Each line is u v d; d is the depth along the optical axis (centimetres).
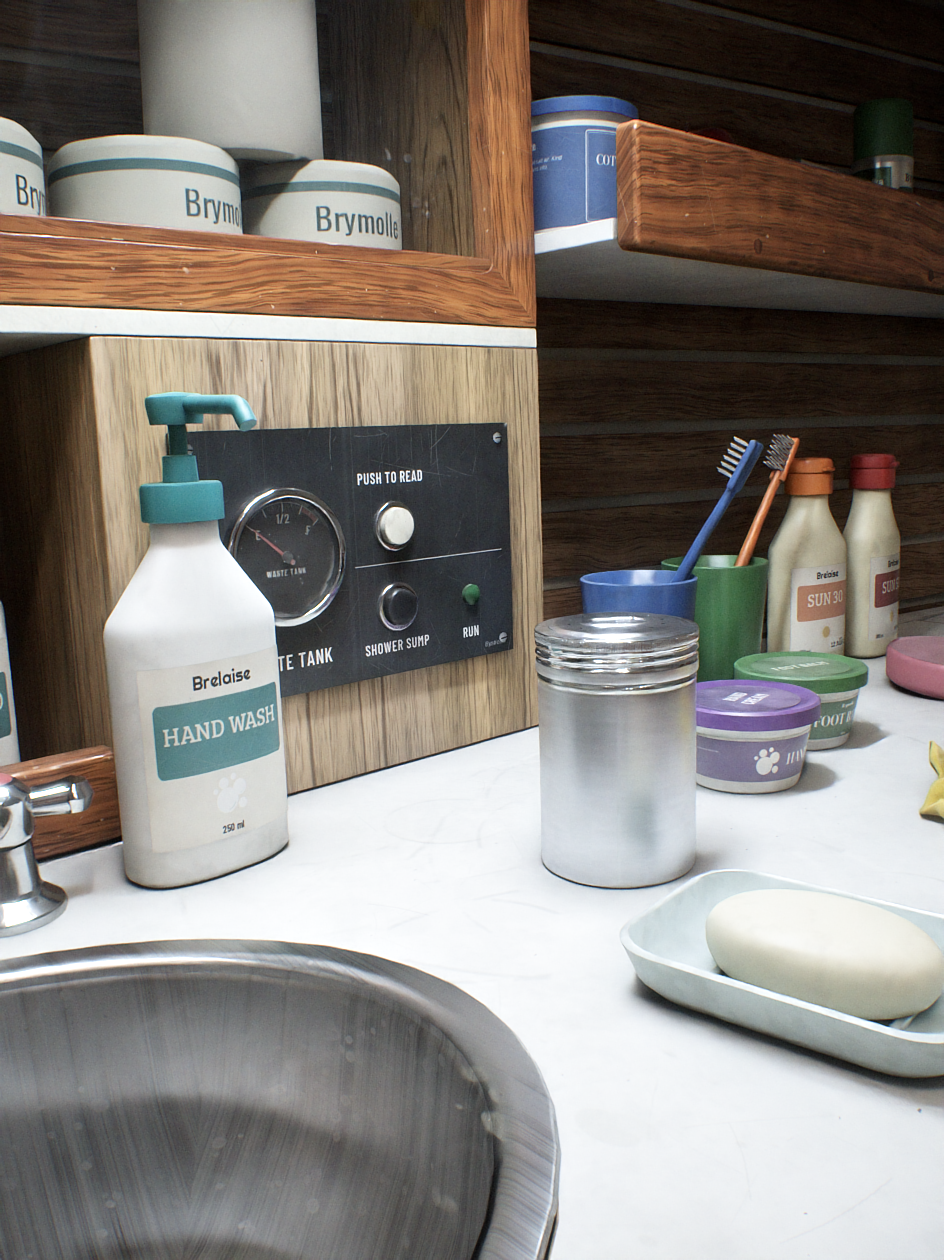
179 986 39.1
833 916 34.5
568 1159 27.8
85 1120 38.8
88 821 50.2
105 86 68.3
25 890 42.8
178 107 59.5
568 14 85.7
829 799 53.9
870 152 86.2
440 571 62.1
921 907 41.5
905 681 73.6
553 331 87.1
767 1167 27.1
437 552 61.8
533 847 49.2
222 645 45.7
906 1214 25.1
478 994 36.3
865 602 84.5
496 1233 24.9
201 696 45.2
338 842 50.6
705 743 55.3
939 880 43.8
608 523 89.5
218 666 45.6
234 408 41.8
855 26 102.5
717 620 69.9
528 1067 31.6
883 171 85.9
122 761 45.1
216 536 46.1
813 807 52.9
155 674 44.0
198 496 44.7
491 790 57.3
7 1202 37.6
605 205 67.6
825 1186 26.3
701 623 70.2
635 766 43.4
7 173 52.0
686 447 94.0
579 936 40.3
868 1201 25.6
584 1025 34.2
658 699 43.1
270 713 48.1
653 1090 30.6
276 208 63.5
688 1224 25.2
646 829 43.9
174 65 59.2
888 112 85.1
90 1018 38.9
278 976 38.6
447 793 57.1
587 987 36.5
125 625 43.9
